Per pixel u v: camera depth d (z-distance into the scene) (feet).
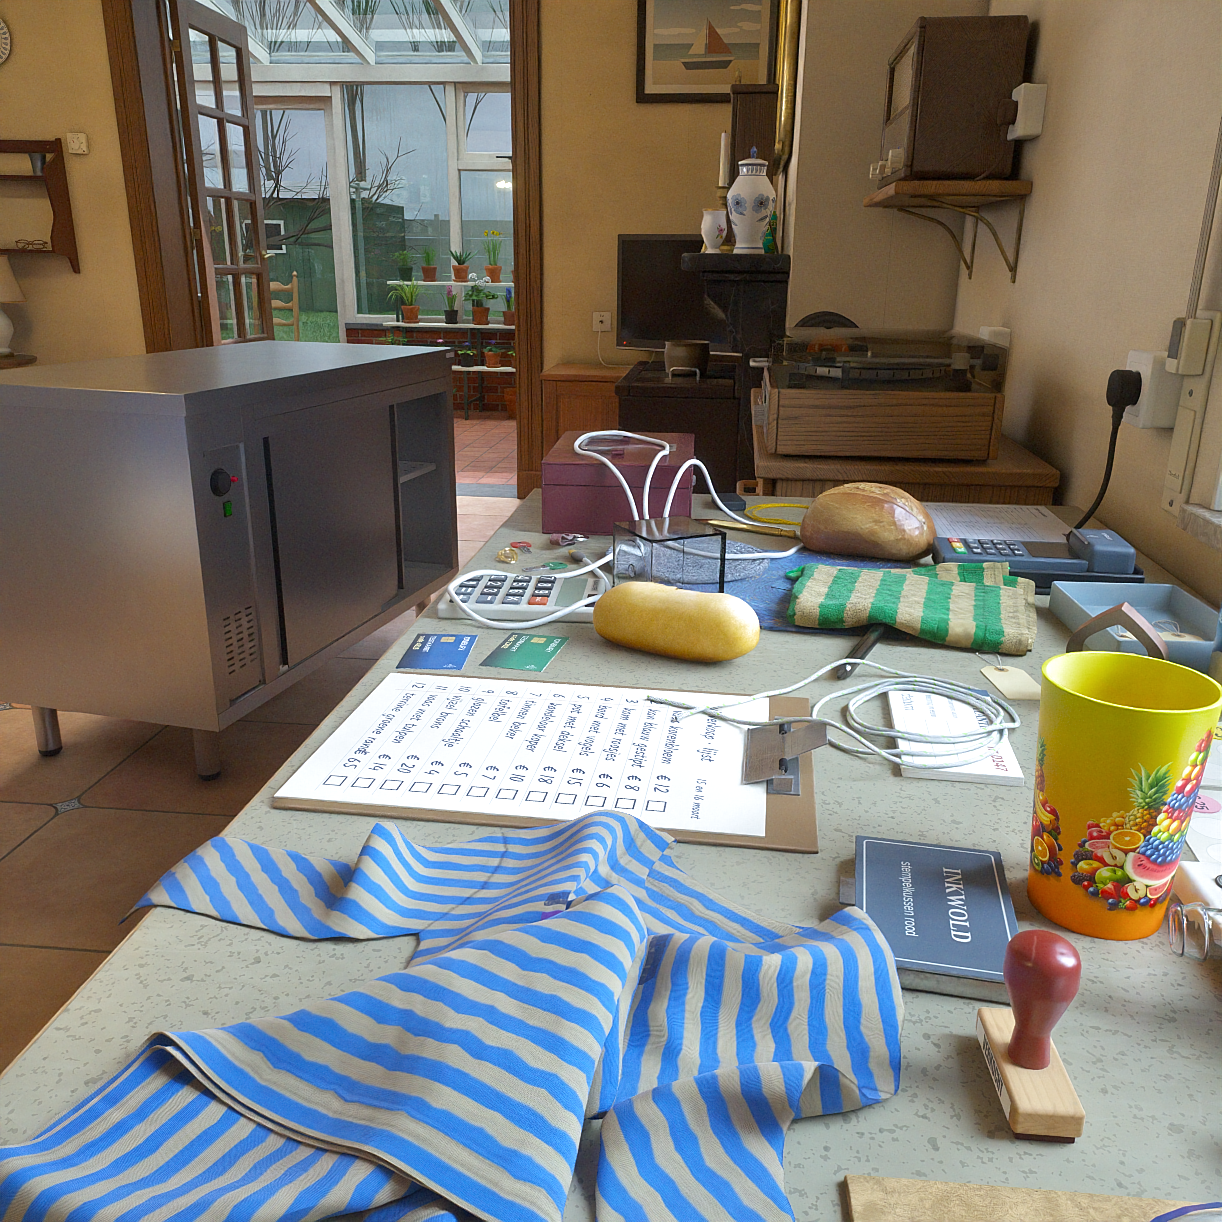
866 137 8.020
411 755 2.369
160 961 1.698
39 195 16.109
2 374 7.394
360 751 2.386
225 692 7.275
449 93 23.980
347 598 8.734
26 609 7.394
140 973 1.670
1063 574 3.574
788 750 2.337
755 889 1.907
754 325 8.925
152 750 8.098
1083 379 5.165
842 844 2.057
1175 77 4.255
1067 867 1.776
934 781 2.311
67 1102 1.419
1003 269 6.846
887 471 5.316
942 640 3.089
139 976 1.663
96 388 6.742
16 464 7.056
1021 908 1.863
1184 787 1.686
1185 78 4.158
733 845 2.039
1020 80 6.360
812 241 8.277
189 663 7.150
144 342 16.611
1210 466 3.758
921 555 3.915
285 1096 1.397
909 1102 1.433
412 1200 1.240
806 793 2.230
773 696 2.723
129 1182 1.277
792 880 1.936
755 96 9.847
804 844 2.036
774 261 8.478
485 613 3.285
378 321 25.696
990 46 6.324
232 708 7.368
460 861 1.969
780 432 5.397
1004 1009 1.532
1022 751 2.459
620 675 2.875
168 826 7.032
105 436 6.804
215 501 7.016
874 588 3.457
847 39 7.841
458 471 18.730
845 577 3.573
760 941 1.752
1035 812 1.836
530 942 1.545
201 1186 1.265
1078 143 5.441
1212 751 2.464
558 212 15.365
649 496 4.255
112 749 8.107
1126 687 1.872
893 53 7.340
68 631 7.350
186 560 6.913
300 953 1.719
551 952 1.526
